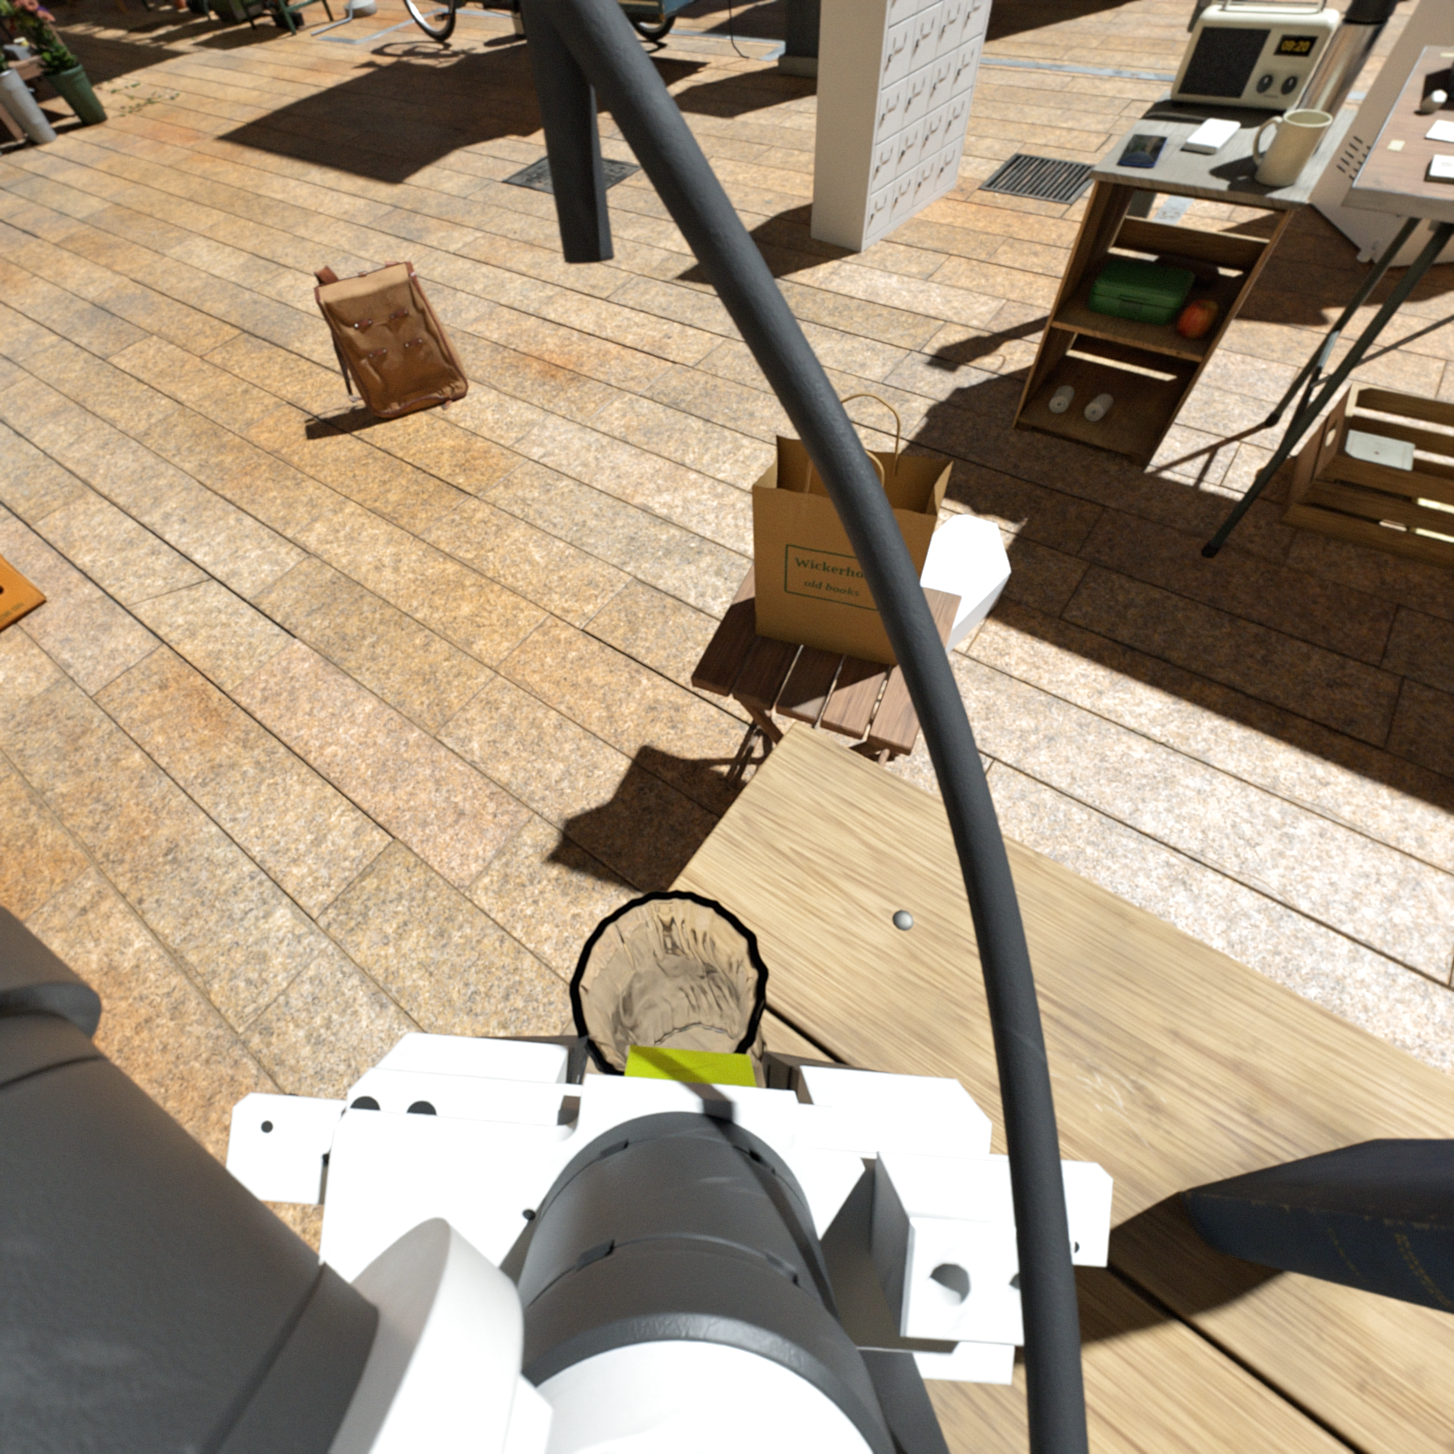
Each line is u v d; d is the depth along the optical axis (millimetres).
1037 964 462
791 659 997
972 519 1477
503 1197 130
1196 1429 339
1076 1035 437
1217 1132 403
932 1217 114
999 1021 80
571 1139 131
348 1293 53
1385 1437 332
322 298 1958
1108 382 1941
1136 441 1795
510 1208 130
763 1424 73
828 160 2432
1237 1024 432
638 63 62
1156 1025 436
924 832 520
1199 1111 409
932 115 2446
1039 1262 73
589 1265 96
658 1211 103
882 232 2605
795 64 3664
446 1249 53
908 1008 454
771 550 867
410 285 1999
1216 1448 335
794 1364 81
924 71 2288
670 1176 112
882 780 547
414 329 2073
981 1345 132
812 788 549
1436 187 1013
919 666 80
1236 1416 340
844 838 523
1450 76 1203
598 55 62
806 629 976
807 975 472
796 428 76
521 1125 135
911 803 534
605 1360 79
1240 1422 339
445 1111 140
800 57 3635
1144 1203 388
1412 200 1012
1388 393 1586
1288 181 1288
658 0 3428
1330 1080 412
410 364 2138
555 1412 75
